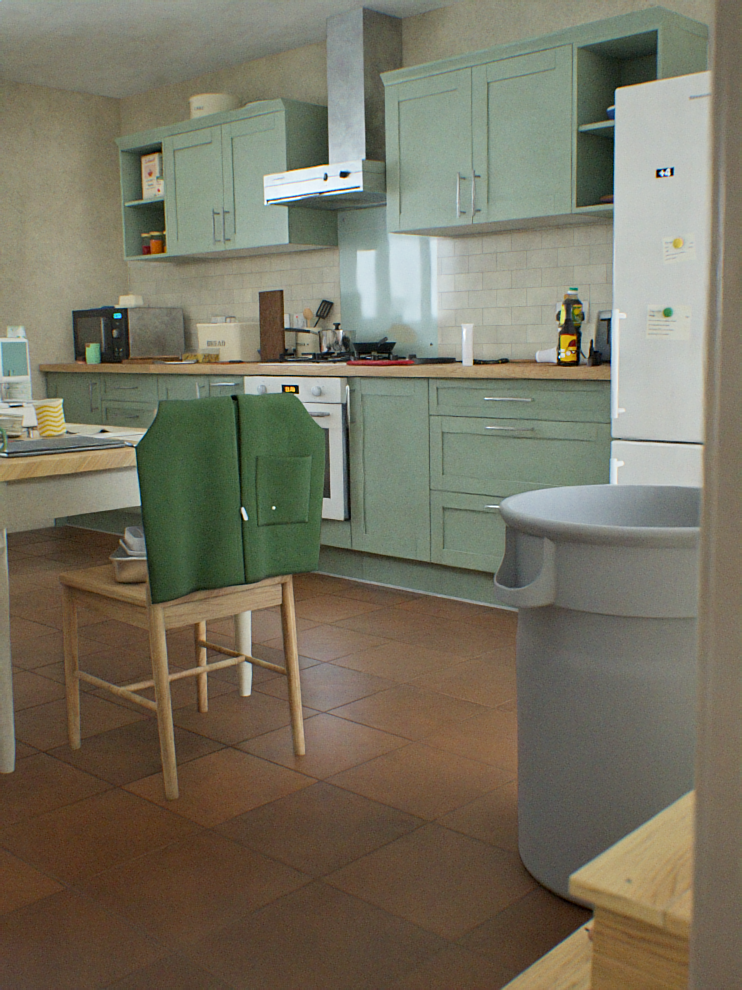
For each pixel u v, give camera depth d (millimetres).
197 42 5126
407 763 2655
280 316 5136
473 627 3876
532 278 4477
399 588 4484
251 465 2493
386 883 2075
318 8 4633
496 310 4618
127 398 5546
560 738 1946
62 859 2196
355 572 4653
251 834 2290
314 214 5072
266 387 4748
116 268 6350
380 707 3059
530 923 1924
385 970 1790
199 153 5342
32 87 5882
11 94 5798
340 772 2611
